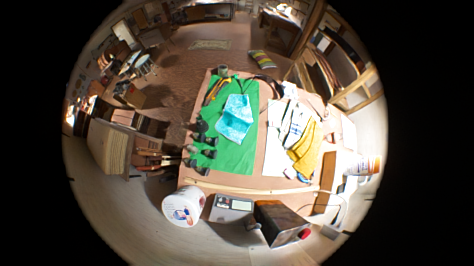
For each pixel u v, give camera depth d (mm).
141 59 1146
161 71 1581
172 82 1487
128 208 160
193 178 312
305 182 289
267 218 176
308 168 290
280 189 294
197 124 309
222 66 384
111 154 243
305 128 300
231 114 333
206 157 331
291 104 358
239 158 330
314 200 270
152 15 1841
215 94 370
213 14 2195
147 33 999
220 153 334
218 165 324
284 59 1670
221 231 229
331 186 212
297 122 318
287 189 289
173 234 158
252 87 396
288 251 88
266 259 83
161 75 1550
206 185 299
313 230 135
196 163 319
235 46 1733
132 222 115
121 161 314
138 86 1522
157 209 251
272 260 72
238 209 242
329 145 333
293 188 295
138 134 674
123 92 958
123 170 320
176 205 189
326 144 335
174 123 1307
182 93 1423
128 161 344
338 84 403
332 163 251
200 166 311
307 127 296
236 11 2869
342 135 314
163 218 215
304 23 686
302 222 118
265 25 1928
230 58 1612
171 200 192
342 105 434
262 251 120
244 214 233
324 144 335
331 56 500
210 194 301
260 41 1840
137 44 2325
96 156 208
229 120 344
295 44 1267
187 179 303
